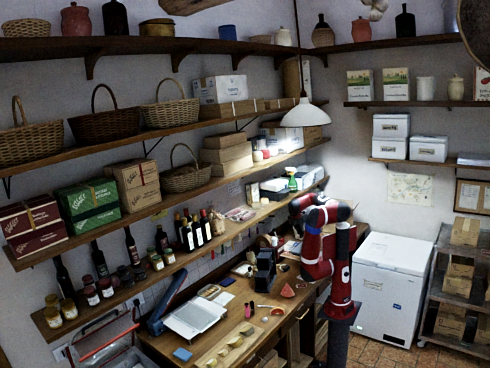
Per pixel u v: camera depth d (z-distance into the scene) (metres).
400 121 2.271
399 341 2.395
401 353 2.368
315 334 2.343
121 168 1.416
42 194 1.333
